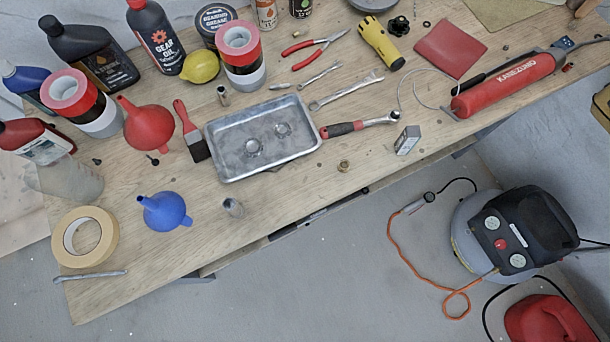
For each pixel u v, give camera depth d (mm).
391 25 852
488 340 1373
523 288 1443
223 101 752
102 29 678
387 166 727
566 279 1455
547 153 1273
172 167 726
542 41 844
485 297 1431
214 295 1435
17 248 1503
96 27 672
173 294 1436
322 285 1449
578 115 1093
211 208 695
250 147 738
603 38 799
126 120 713
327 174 721
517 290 1440
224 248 667
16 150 631
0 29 653
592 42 801
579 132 1115
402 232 1528
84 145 745
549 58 757
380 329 1389
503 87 732
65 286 641
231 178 686
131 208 695
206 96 788
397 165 728
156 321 1399
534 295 1388
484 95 724
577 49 836
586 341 1222
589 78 1010
